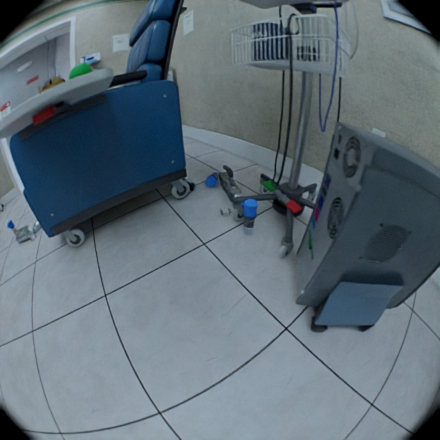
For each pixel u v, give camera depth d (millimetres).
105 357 359
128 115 531
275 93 870
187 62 1312
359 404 203
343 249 271
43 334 348
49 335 355
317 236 380
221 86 1178
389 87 347
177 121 666
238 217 781
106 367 335
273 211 851
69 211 563
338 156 287
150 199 961
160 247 695
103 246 698
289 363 364
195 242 713
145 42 447
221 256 658
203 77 1272
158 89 535
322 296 378
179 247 695
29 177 378
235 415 265
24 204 1118
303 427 206
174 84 557
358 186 198
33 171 382
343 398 241
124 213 874
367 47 296
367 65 365
